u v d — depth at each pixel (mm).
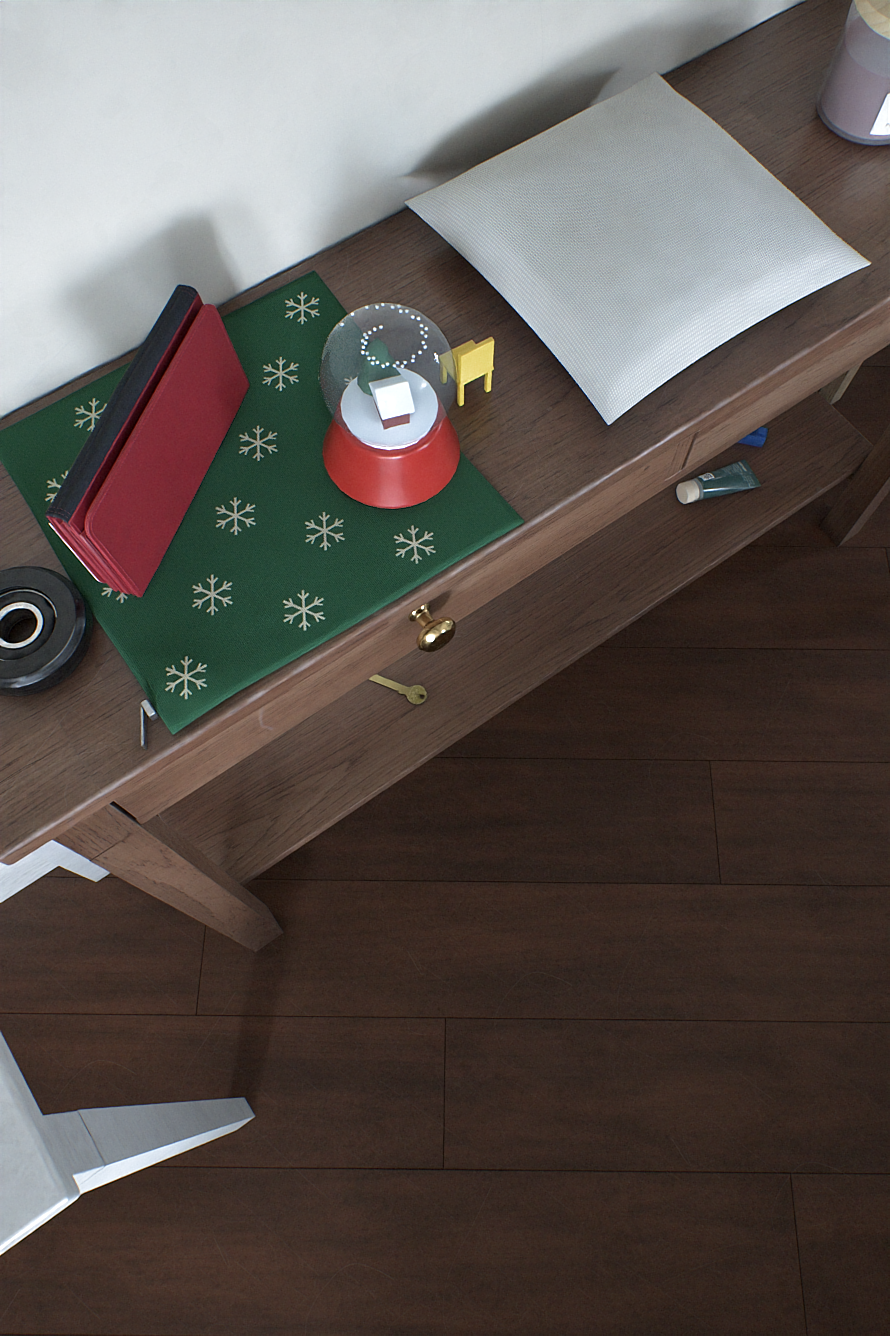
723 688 1495
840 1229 1222
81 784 609
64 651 618
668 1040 1304
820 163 814
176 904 950
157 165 631
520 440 708
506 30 715
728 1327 1182
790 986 1331
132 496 608
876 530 1601
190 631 646
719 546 1383
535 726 1470
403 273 766
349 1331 1178
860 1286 1199
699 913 1367
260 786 1247
